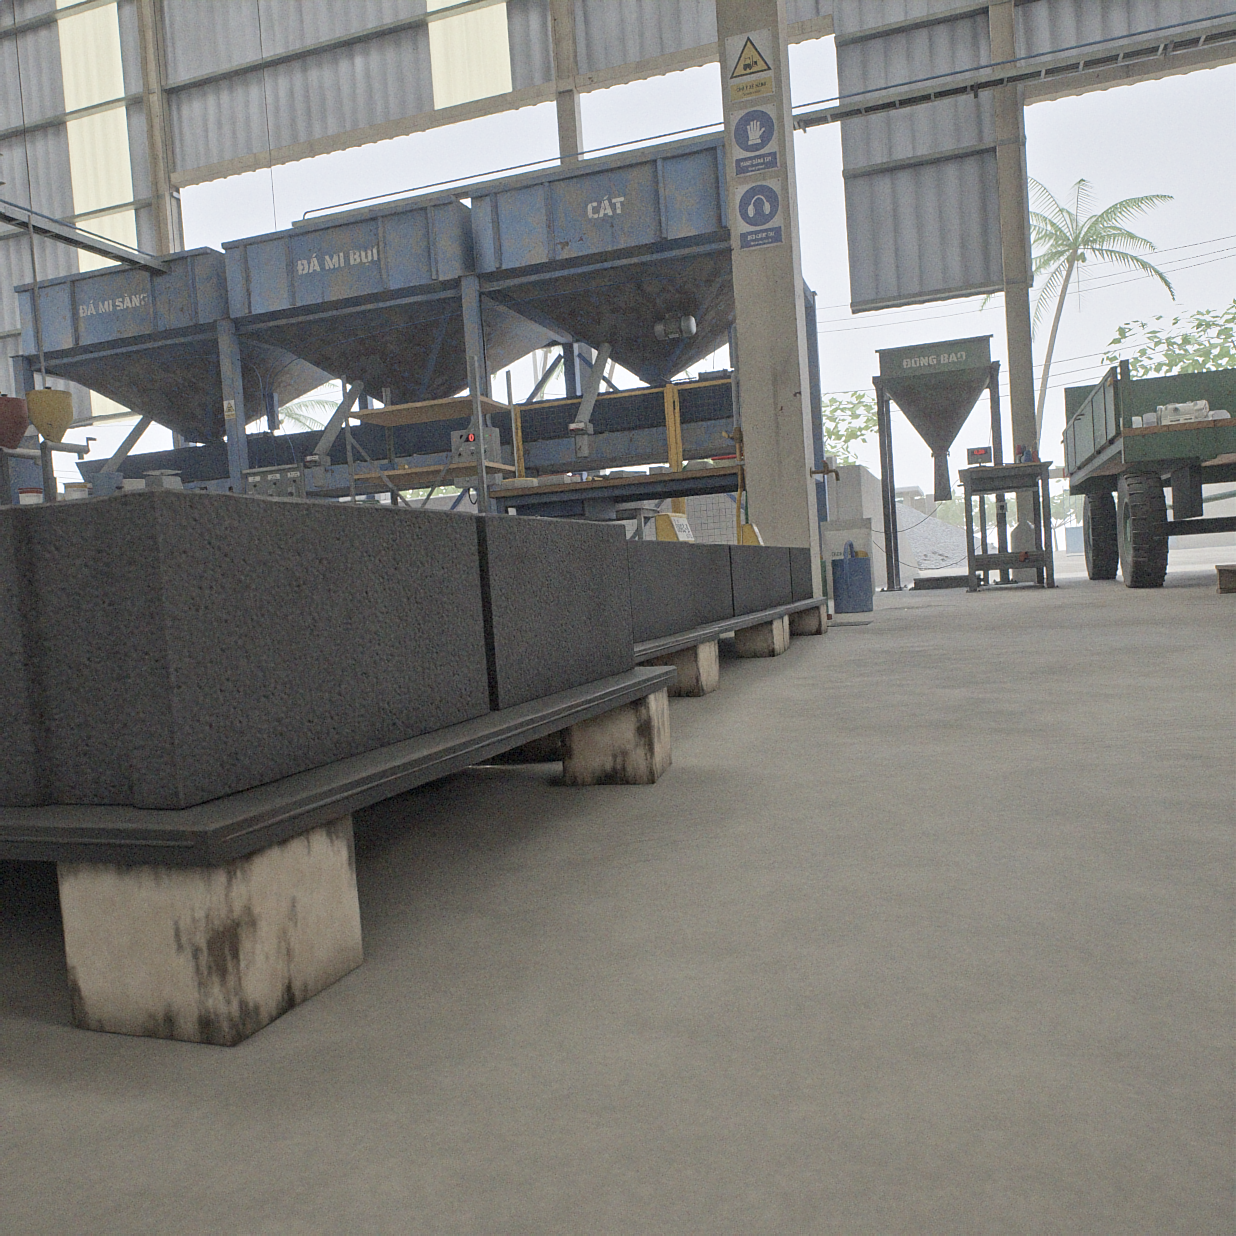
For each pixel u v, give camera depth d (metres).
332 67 11.405
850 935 0.699
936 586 8.364
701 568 2.424
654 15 10.207
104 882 0.615
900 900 0.764
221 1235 0.414
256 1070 0.558
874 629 3.869
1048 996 0.582
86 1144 0.492
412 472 6.144
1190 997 0.568
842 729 1.575
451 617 0.913
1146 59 8.848
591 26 10.422
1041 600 5.228
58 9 12.432
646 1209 0.411
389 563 0.826
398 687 0.829
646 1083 0.514
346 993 0.658
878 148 9.597
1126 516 6.120
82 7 12.352
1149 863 0.811
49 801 0.652
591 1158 0.451
